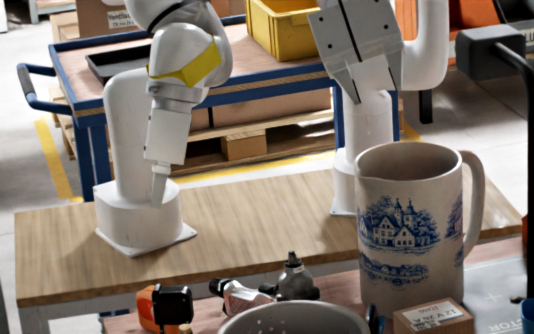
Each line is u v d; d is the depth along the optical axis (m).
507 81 5.437
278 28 3.133
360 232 1.882
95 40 3.401
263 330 1.766
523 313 1.724
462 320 1.708
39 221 2.303
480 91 5.351
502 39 1.759
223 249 2.151
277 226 2.216
